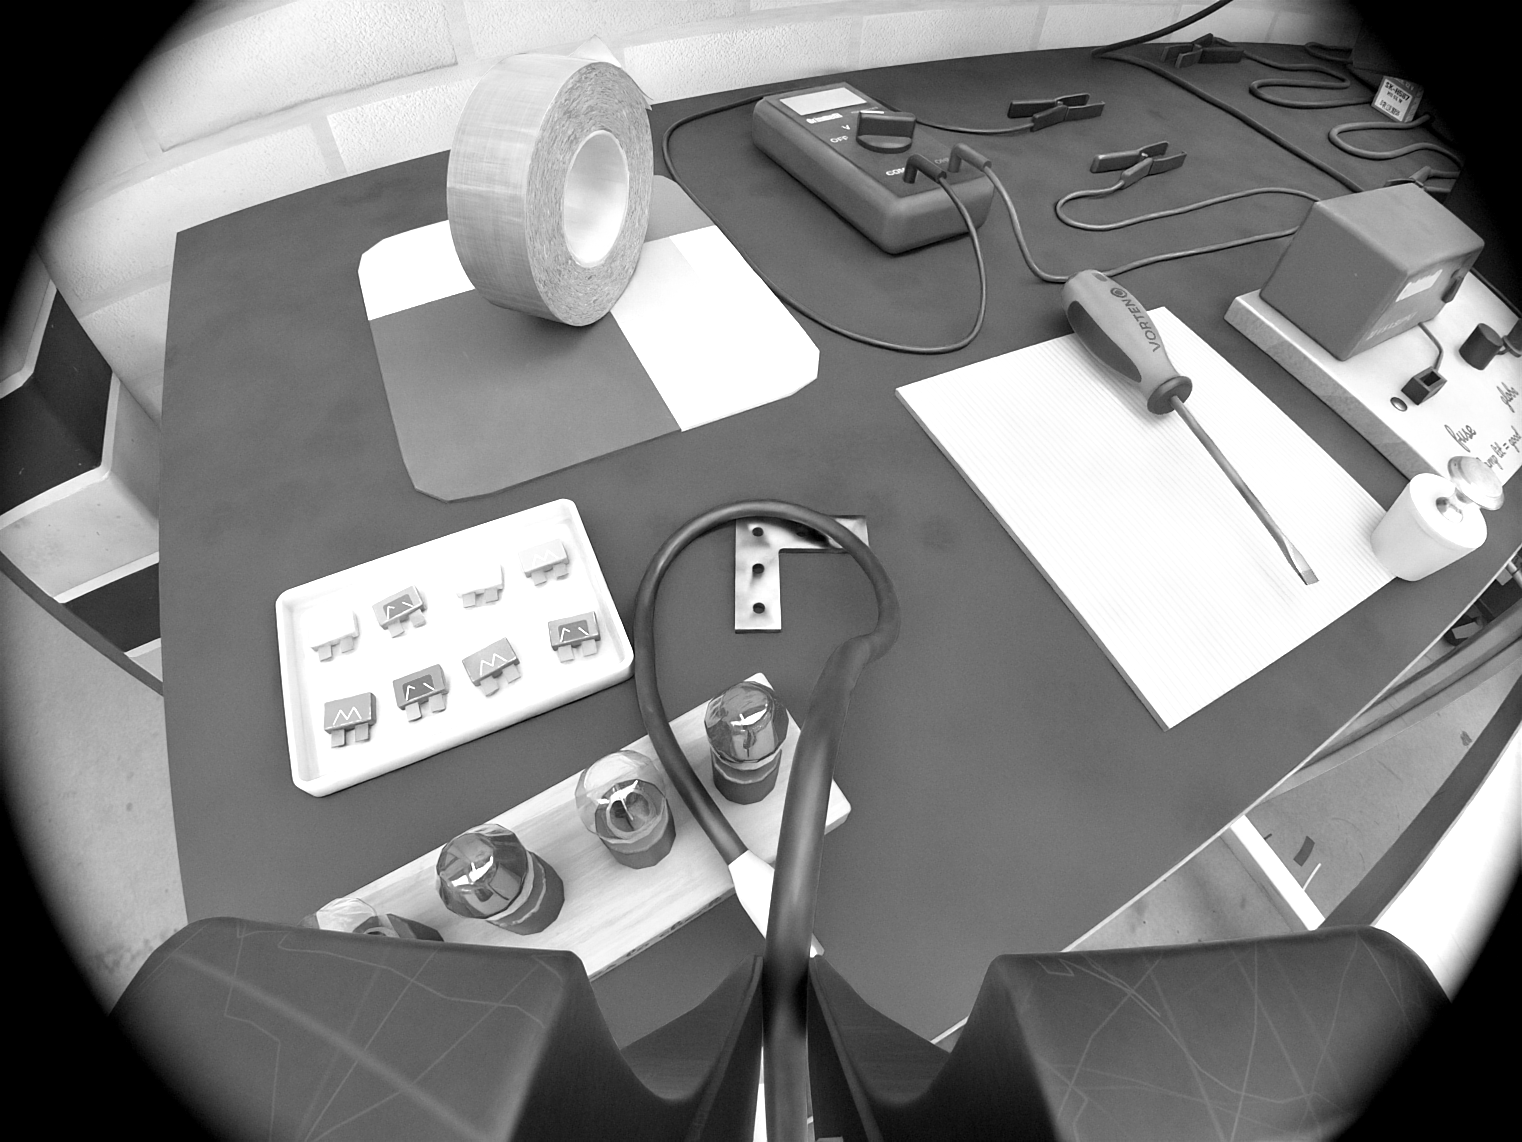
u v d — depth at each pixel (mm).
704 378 372
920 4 624
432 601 289
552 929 209
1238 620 298
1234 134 610
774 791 236
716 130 540
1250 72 733
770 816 232
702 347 386
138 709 1154
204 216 475
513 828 226
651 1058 67
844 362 387
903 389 371
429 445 338
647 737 245
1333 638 299
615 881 218
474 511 319
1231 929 1034
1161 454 353
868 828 248
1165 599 303
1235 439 362
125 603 542
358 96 473
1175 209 502
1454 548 283
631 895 216
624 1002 214
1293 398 391
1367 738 734
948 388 372
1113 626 294
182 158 436
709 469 339
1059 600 305
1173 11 753
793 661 284
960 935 229
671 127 533
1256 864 965
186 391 359
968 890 237
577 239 382
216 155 448
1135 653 287
